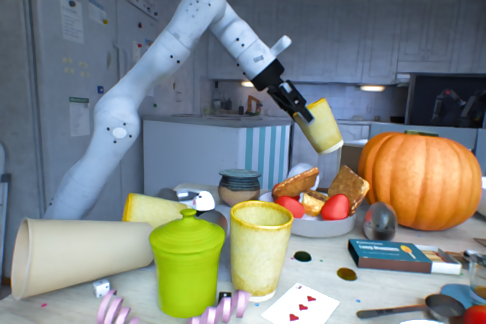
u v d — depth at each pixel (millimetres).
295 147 3532
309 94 3989
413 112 3144
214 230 346
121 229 383
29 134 1374
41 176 1431
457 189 523
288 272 431
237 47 568
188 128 1901
